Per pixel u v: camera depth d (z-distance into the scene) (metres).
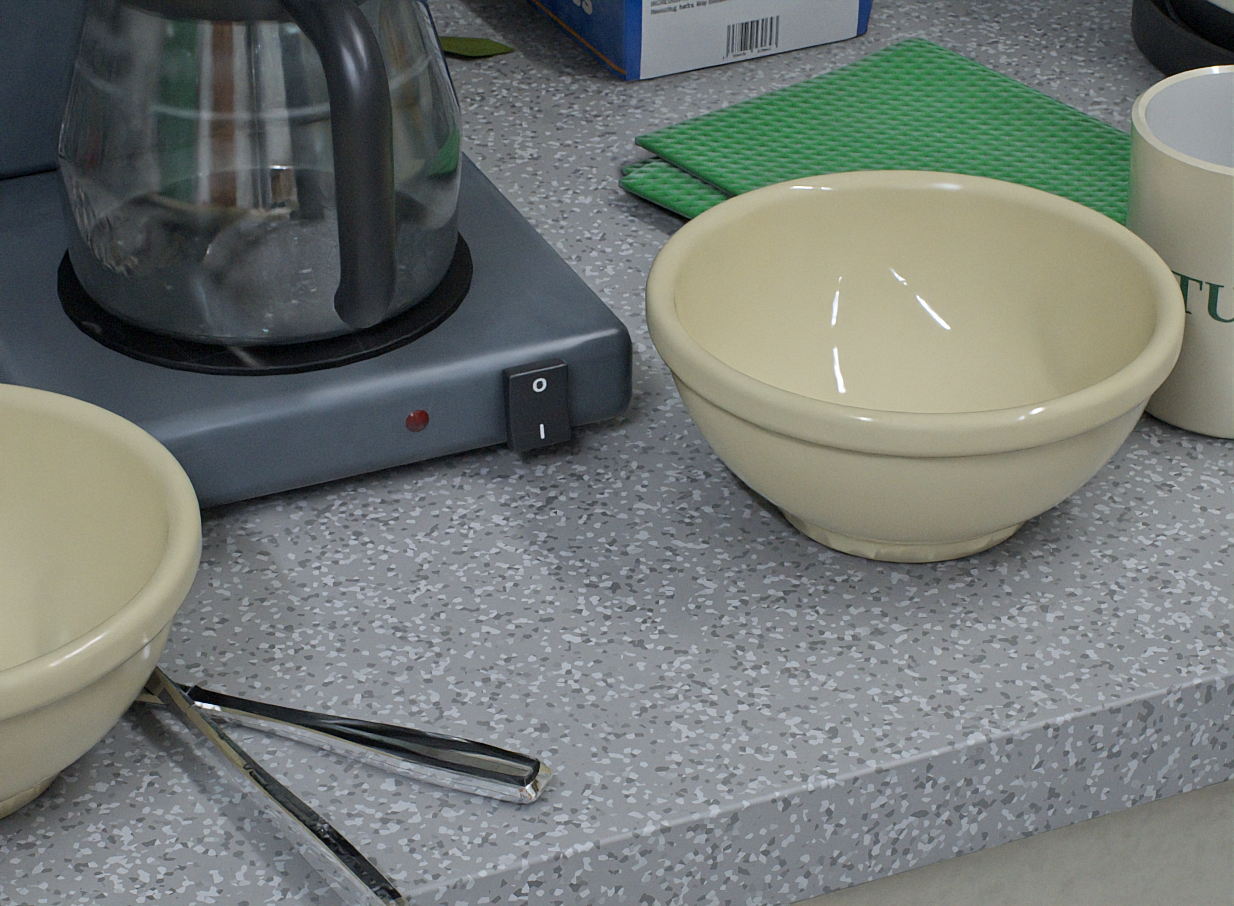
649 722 0.971
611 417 1.098
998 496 0.996
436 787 0.945
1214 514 1.067
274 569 1.037
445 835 0.927
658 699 0.981
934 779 0.965
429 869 0.914
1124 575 1.038
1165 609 1.022
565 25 1.364
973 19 1.384
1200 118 1.123
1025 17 1.386
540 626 1.012
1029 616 1.018
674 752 0.959
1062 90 1.328
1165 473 1.088
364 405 1.055
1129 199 1.097
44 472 0.980
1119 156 1.248
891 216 1.102
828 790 0.950
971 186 1.096
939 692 0.985
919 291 1.106
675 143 1.254
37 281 1.106
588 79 1.333
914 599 1.026
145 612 0.886
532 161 1.273
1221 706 0.999
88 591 0.969
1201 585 1.033
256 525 1.058
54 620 0.973
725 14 1.333
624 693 0.983
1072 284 1.083
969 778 0.971
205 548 1.047
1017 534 1.057
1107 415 0.987
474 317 1.088
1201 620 1.017
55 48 1.148
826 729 0.969
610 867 0.930
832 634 1.010
